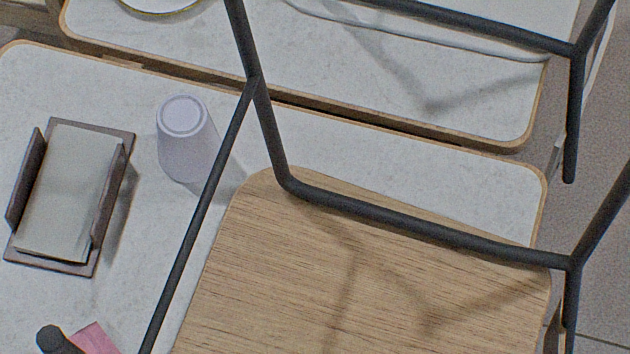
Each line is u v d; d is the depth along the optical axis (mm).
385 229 1629
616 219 2444
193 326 1585
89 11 1767
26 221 1635
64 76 1730
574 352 2348
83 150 1671
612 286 2394
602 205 1444
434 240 1623
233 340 1577
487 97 1710
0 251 1638
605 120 2521
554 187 2470
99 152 1670
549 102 2537
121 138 1687
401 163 1676
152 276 1622
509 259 1596
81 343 1581
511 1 1750
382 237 1625
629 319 2370
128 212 1655
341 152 1683
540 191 1659
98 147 1672
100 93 1720
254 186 1653
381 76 1724
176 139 1582
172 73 2572
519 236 1636
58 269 1620
